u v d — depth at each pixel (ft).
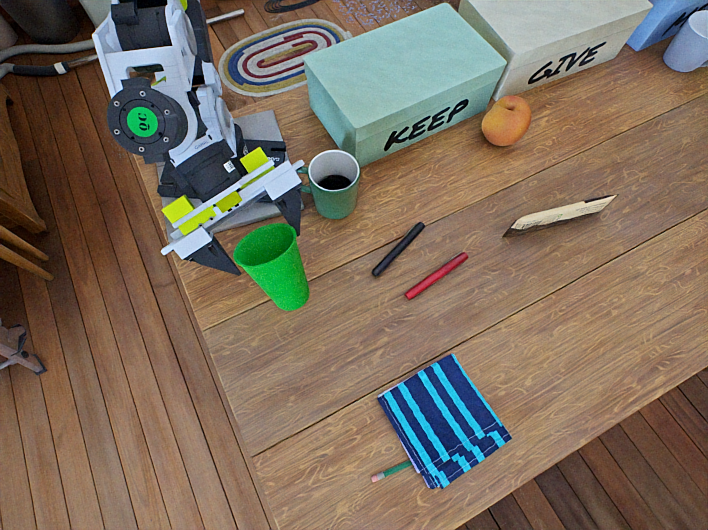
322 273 2.198
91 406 4.226
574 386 1.965
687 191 2.424
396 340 2.052
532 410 1.919
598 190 2.424
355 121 2.142
